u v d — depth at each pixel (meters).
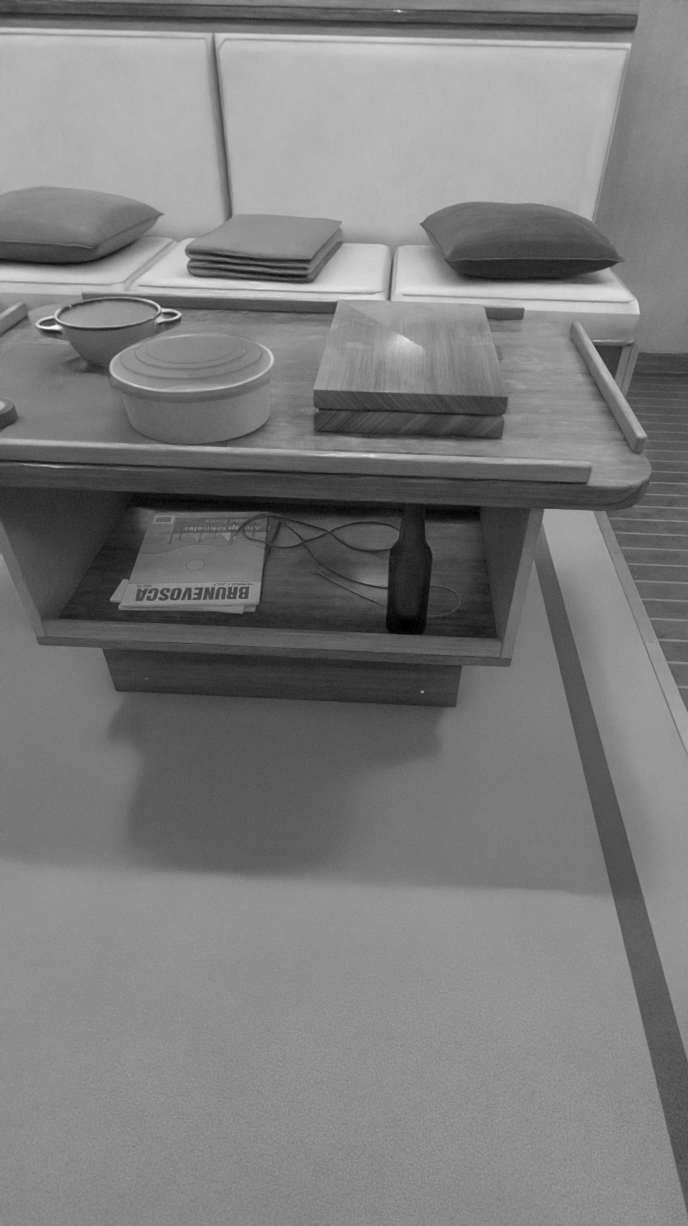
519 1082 0.733
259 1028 0.768
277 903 0.879
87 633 0.990
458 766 1.051
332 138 1.717
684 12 1.749
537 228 1.495
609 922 0.868
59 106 1.701
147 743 1.073
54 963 0.817
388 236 1.856
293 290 1.505
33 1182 0.661
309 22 1.664
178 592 1.061
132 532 1.214
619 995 0.802
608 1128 0.703
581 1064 0.747
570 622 1.318
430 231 1.684
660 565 1.479
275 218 1.722
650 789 1.025
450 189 1.777
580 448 0.776
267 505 1.293
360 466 0.710
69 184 1.810
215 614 1.046
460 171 1.750
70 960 0.820
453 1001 0.793
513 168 1.741
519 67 1.610
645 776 1.043
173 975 0.809
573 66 1.604
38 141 1.752
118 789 1.007
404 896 0.889
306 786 1.017
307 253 1.496
